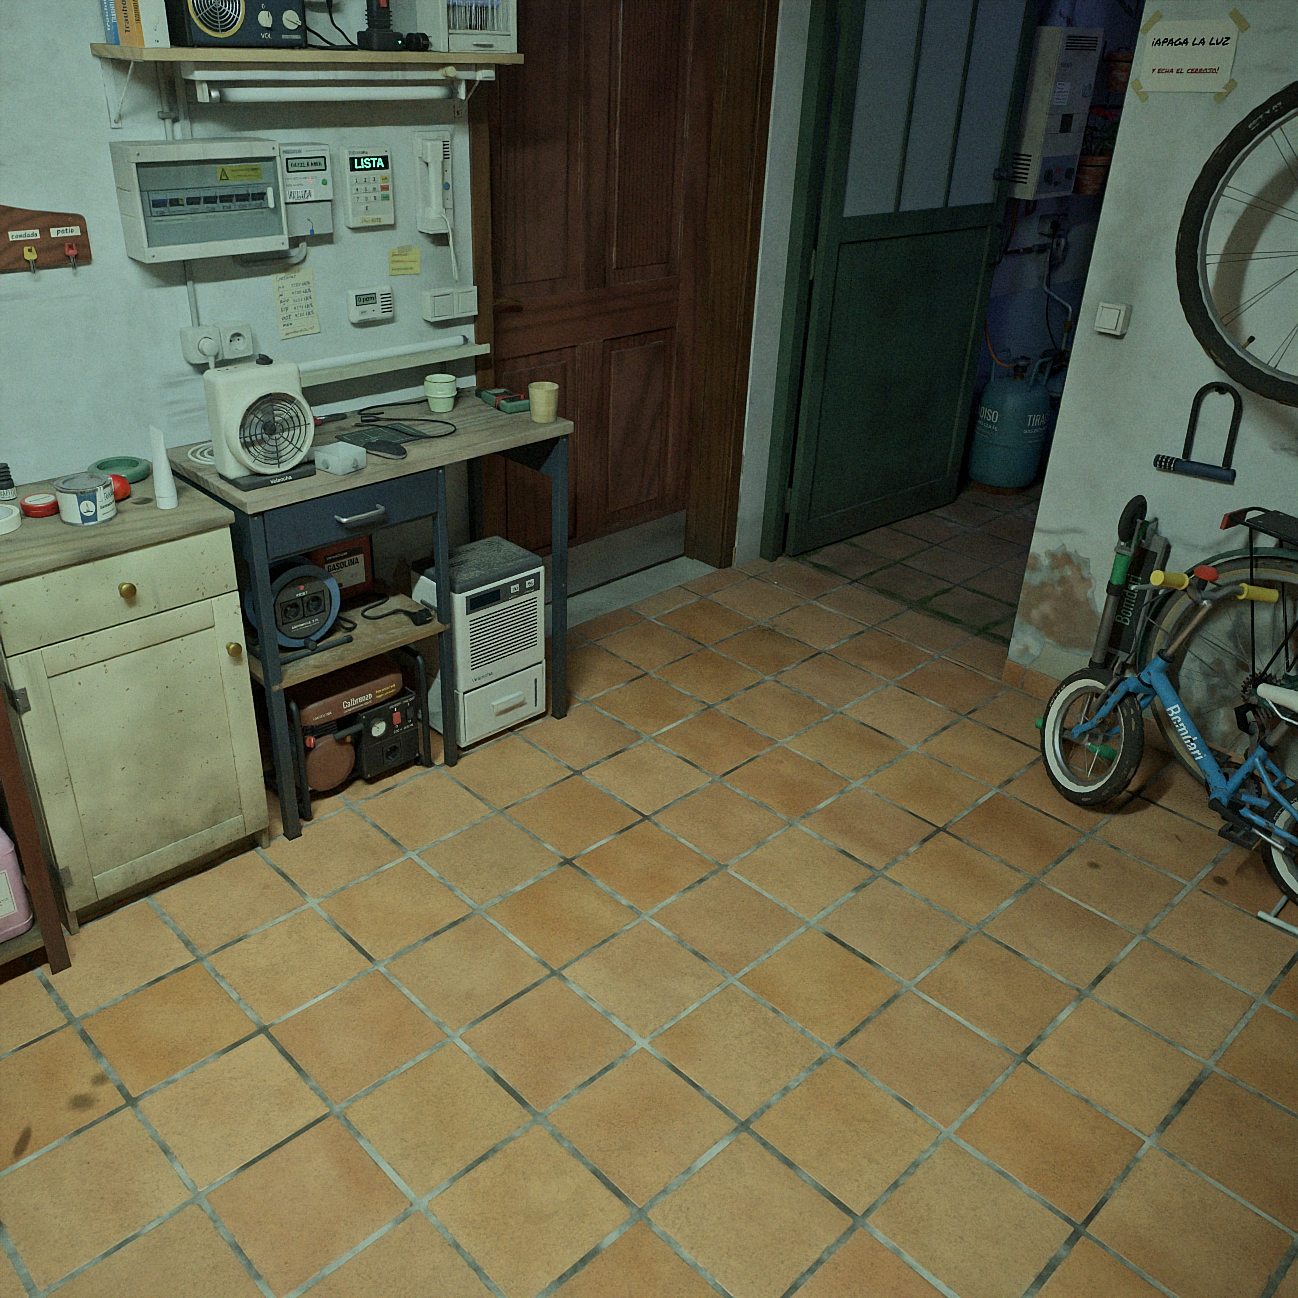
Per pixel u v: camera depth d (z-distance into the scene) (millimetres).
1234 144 2404
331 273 2786
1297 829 2990
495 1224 1933
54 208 2322
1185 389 2965
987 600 4128
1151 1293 1869
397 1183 1994
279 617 2653
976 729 3361
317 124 2631
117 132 2351
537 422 2914
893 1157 2076
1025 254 4977
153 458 2319
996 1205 1999
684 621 3895
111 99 2317
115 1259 1854
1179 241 2534
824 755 3212
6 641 2145
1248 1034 2365
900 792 3070
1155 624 3033
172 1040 2248
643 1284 1851
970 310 4528
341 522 2535
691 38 3496
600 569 4062
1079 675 3041
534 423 2908
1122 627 3209
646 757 3170
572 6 3180
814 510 4378
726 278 3833
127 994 2349
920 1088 2213
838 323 4062
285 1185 1982
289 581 2644
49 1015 2292
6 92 2194
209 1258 1862
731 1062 2252
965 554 4485
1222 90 2698
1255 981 2500
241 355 2654
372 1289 1827
